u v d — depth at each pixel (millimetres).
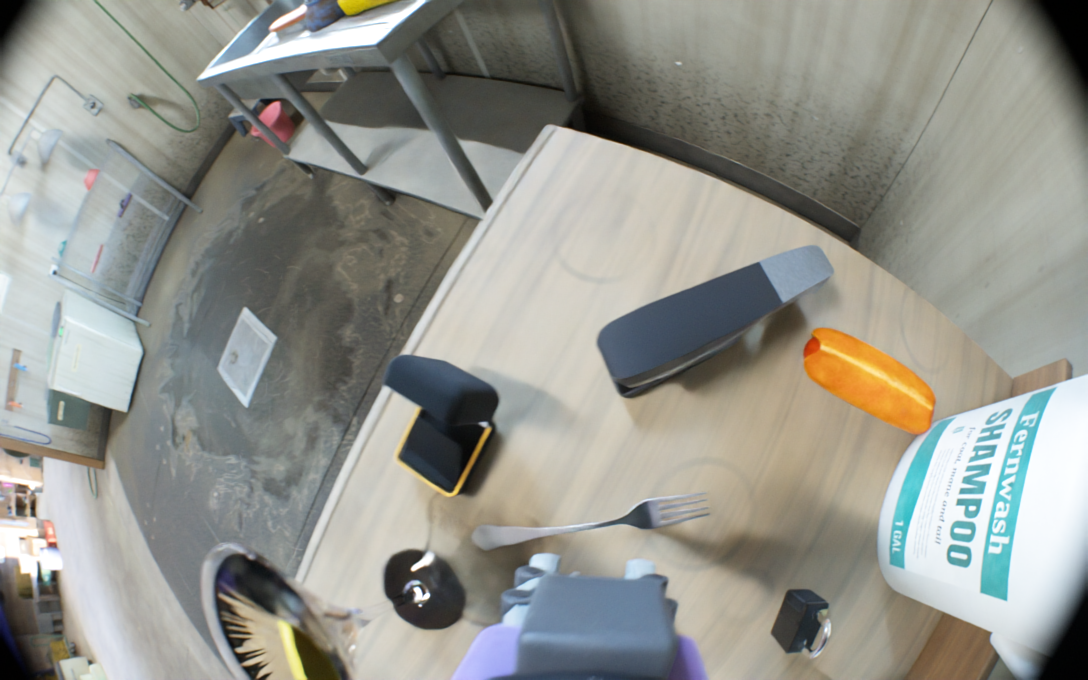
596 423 295
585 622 71
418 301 1402
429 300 1393
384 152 1367
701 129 1140
